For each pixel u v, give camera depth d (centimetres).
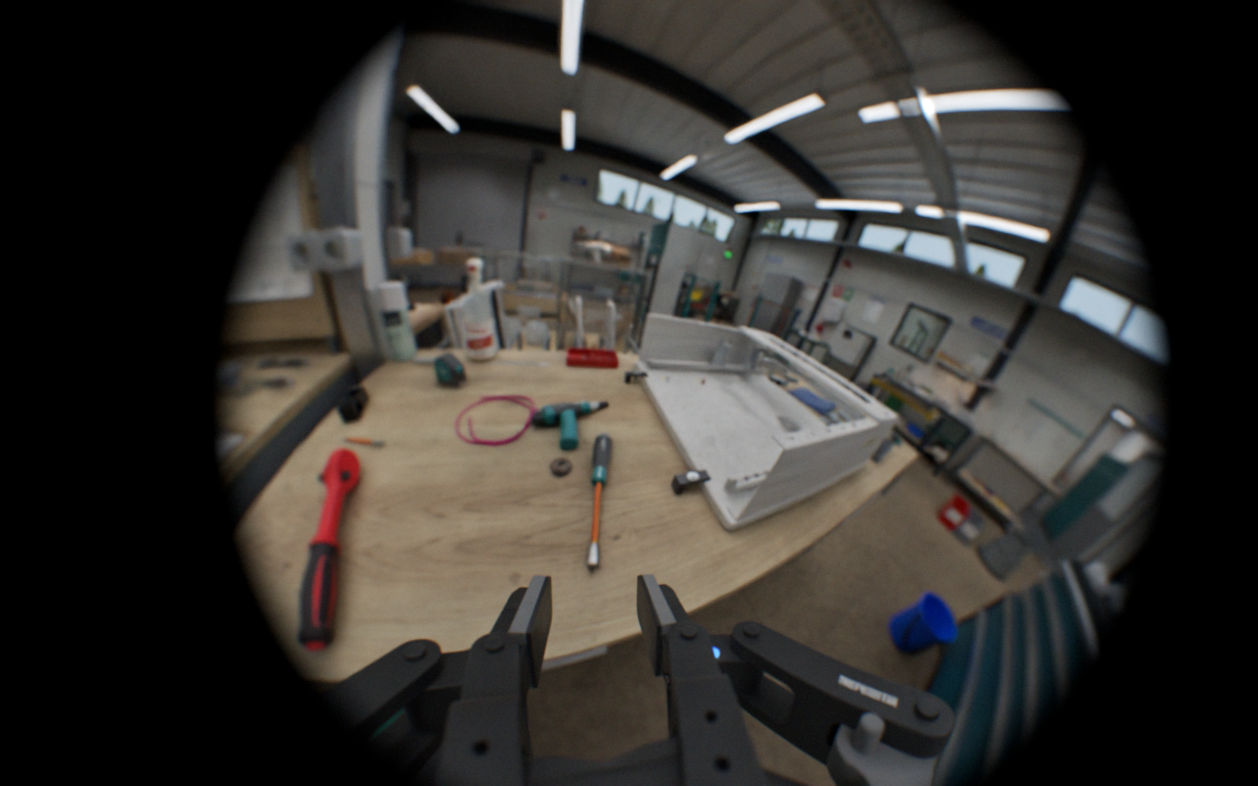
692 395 64.2
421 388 37.4
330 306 25.7
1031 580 111.3
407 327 39.9
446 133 209.8
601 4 71.1
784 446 26.5
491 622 15.8
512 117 249.8
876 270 355.4
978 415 235.7
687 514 35.3
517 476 31.3
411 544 17.4
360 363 34.2
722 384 76.0
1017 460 165.8
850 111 145.9
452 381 40.6
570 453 38.6
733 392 73.2
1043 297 147.1
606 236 480.9
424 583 15.3
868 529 148.7
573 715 43.4
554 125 287.3
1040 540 171.7
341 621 7.8
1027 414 177.8
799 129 207.0
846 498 47.4
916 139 87.7
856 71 96.8
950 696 38.9
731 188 489.1
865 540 139.1
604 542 27.9
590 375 62.5
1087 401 112.2
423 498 22.2
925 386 288.5
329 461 14.9
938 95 62.2
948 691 41.6
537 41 91.7
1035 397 168.7
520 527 25.4
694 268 642.8
